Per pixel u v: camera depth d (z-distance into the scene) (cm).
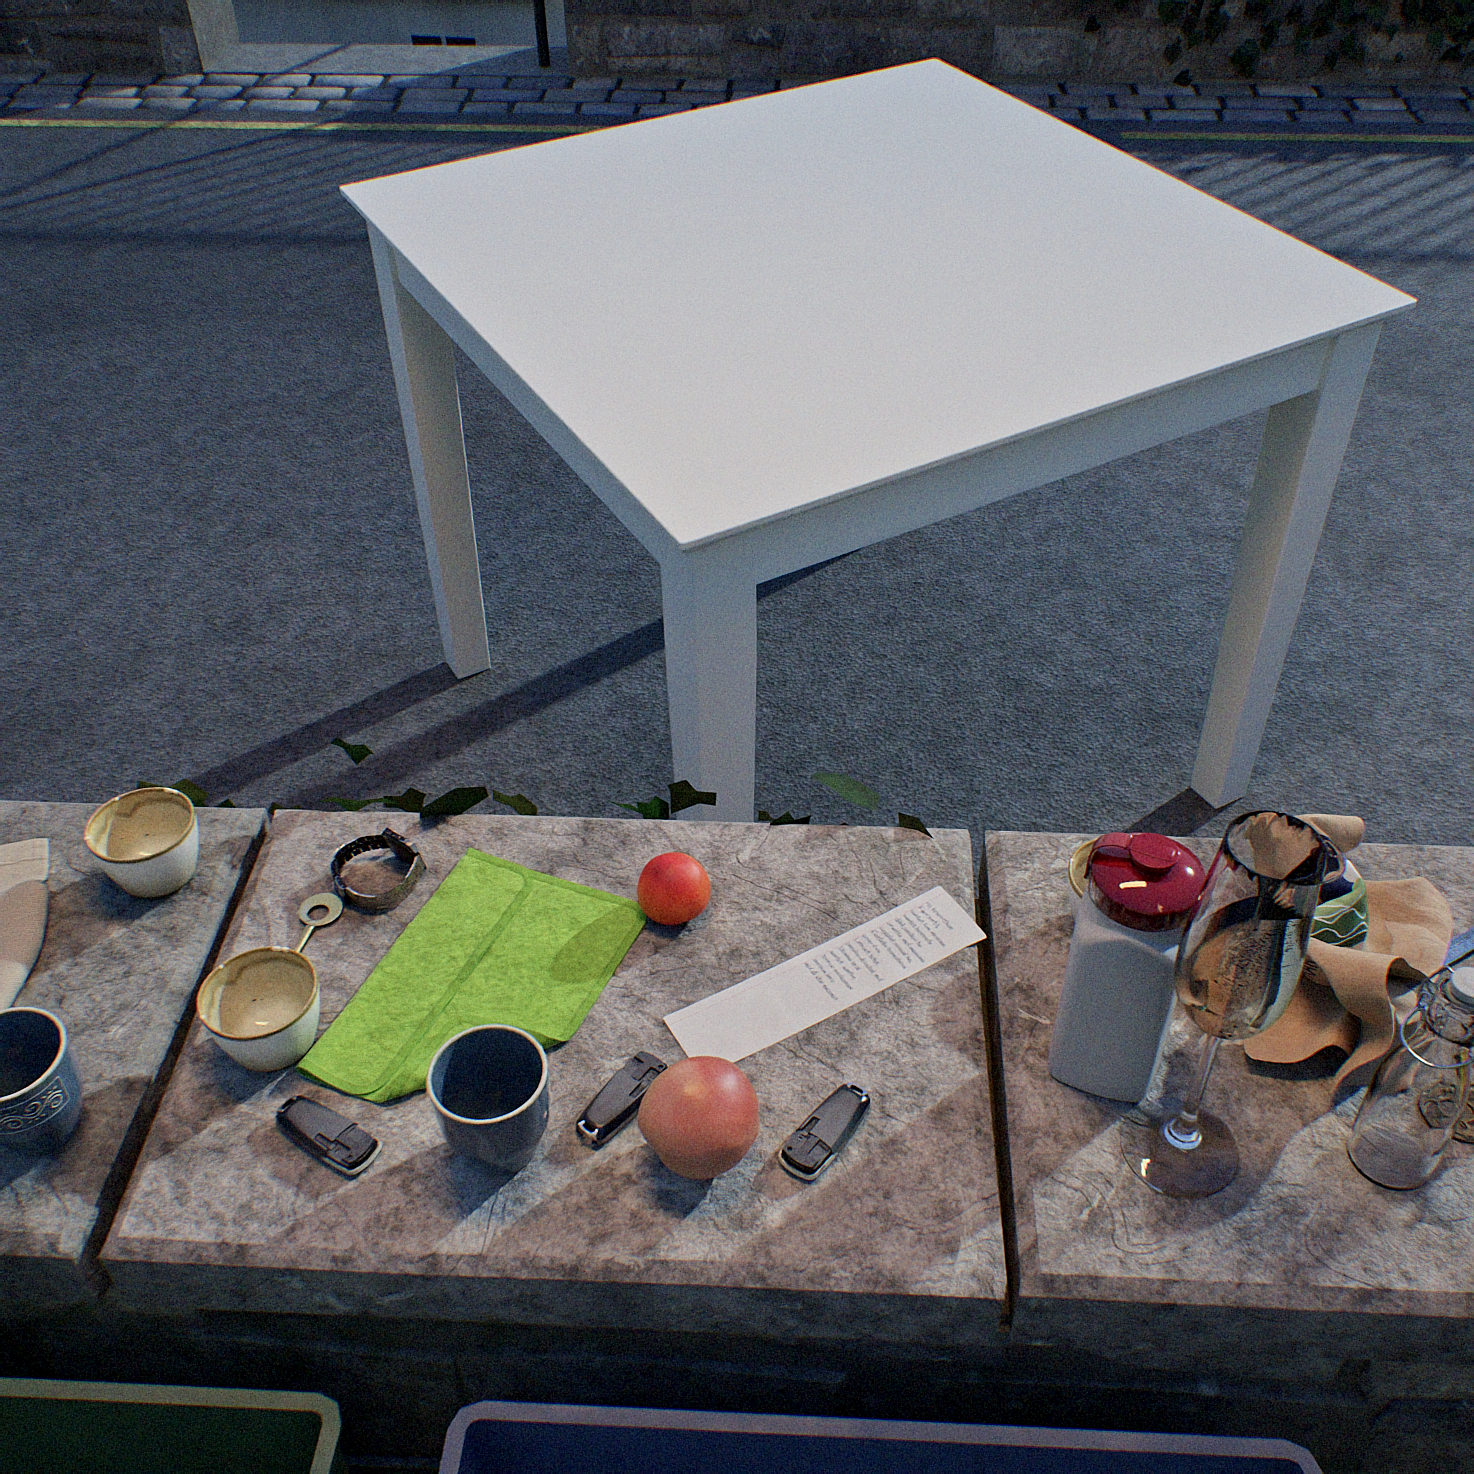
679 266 212.9
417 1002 113.7
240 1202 102.2
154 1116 111.6
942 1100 107.9
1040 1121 106.3
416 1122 106.6
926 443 177.9
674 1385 111.6
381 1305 102.4
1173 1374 107.9
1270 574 230.9
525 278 210.5
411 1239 100.2
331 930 119.7
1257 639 238.8
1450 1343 98.8
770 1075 109.3
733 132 249.3
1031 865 124.4
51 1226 101.0
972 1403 112.2
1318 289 206.0
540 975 115.8
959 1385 110.4
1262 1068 109.4
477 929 118.9
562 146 245.5
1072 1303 98.0
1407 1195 101.8
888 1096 108.1
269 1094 108.5
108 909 121.7
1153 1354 105.4
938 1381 110.3
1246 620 239.4
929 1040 111.8
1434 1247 99.0
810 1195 102.3
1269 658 243.3
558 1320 102.6
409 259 215.3
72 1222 101.5
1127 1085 106.0
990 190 231.2
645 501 169.4
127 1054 111.2
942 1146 105.1
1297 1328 98.5
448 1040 101.3
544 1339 109.3
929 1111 107.2
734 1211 101.4
